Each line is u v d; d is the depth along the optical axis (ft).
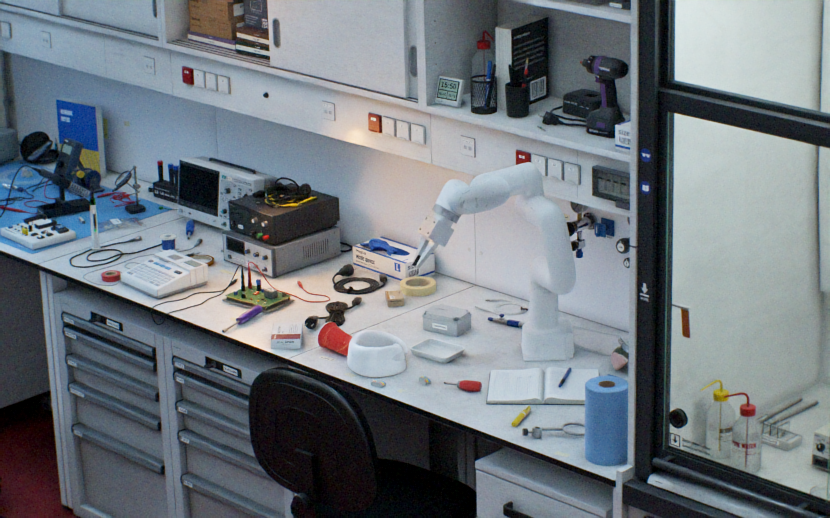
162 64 23.511
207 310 21.272
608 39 20.114
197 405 21.555
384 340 19.953
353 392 21.005
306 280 22.010
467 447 22.178
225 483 21.564
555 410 18.790
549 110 20.349
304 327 20.784
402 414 21.596
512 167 19.309
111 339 22.160
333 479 18.718
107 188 25.050
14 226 23.542
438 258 22.056
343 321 20.861
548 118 19.831
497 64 20.280
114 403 22.460
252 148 23.722
